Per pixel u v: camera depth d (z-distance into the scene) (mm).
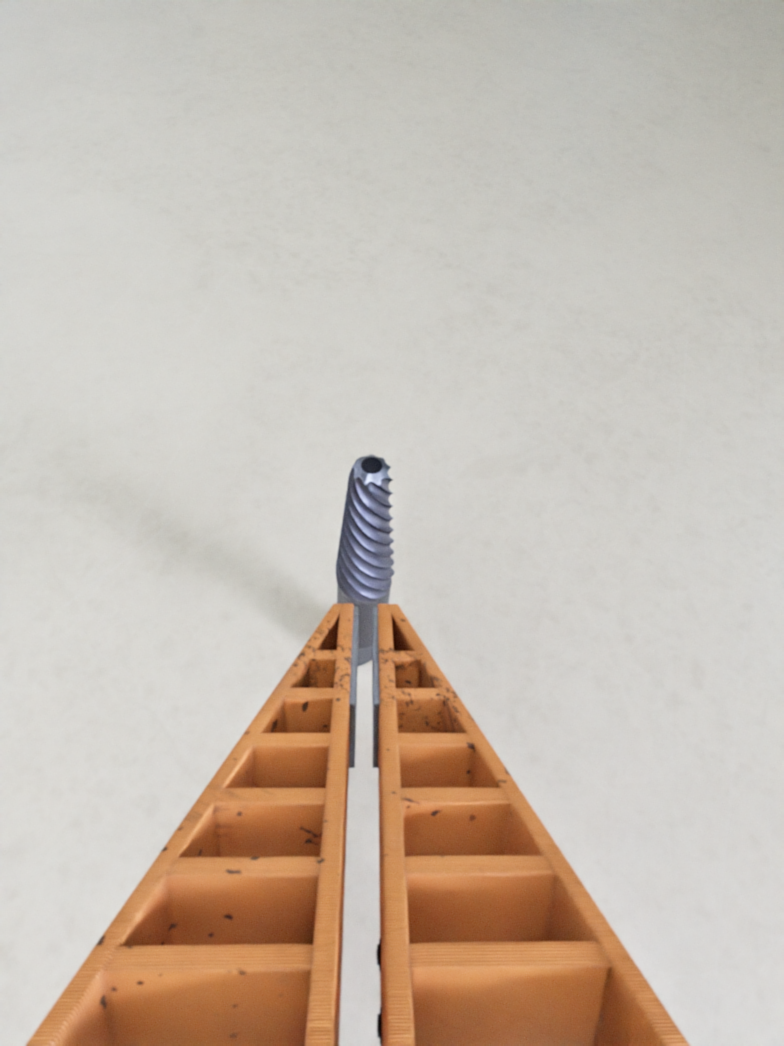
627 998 84
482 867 99
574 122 461
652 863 229
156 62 467
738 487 312
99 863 219
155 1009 87
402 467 306
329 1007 80
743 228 412
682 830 235
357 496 188
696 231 408
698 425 329
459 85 476
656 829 235
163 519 285
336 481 300
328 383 329
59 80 449
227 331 342
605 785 241
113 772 233
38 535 278
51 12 493
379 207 401
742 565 291
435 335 350
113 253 367
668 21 544
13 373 320
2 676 248
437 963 86
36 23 484
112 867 219
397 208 402
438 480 304
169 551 278
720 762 248
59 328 337
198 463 301
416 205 404
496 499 300
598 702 256
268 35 495
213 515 288
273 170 413
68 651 254
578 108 470
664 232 405
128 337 336
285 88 461
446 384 333
